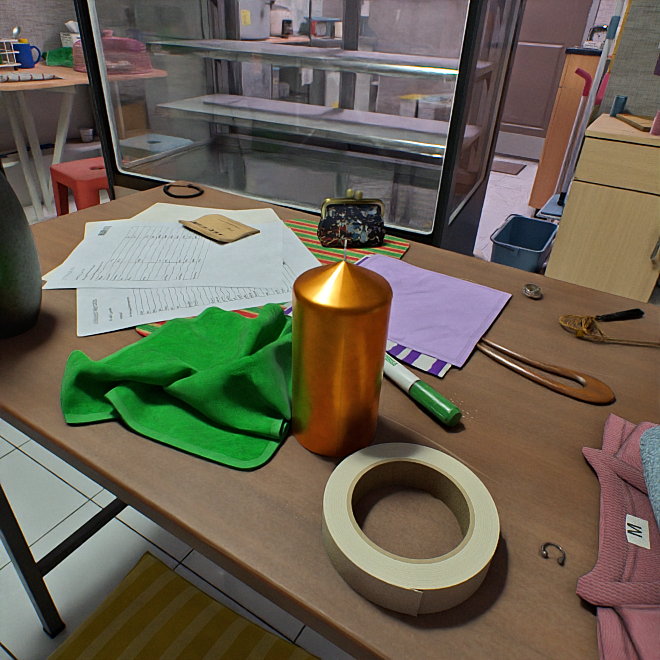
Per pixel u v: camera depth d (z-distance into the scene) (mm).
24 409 424
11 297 480
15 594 1029
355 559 295
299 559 321
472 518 322
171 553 1120
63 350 496
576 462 401
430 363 499
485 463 396
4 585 1043
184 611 933
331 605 297
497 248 2200
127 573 1076
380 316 337
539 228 2452
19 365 473
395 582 284
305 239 747
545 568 323
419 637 284
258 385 407
